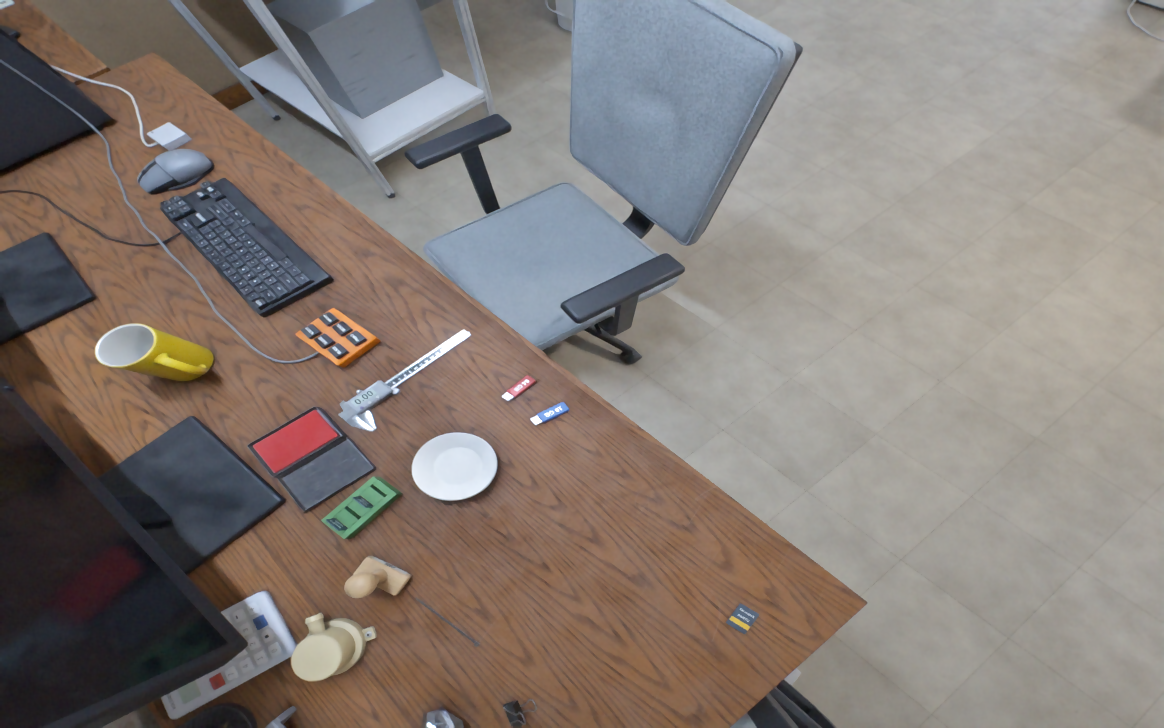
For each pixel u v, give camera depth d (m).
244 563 0.549
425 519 0.556
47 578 0.356
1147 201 1.510
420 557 0.540
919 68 1.798
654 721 0.468
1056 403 1.278
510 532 0.545
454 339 0.643
